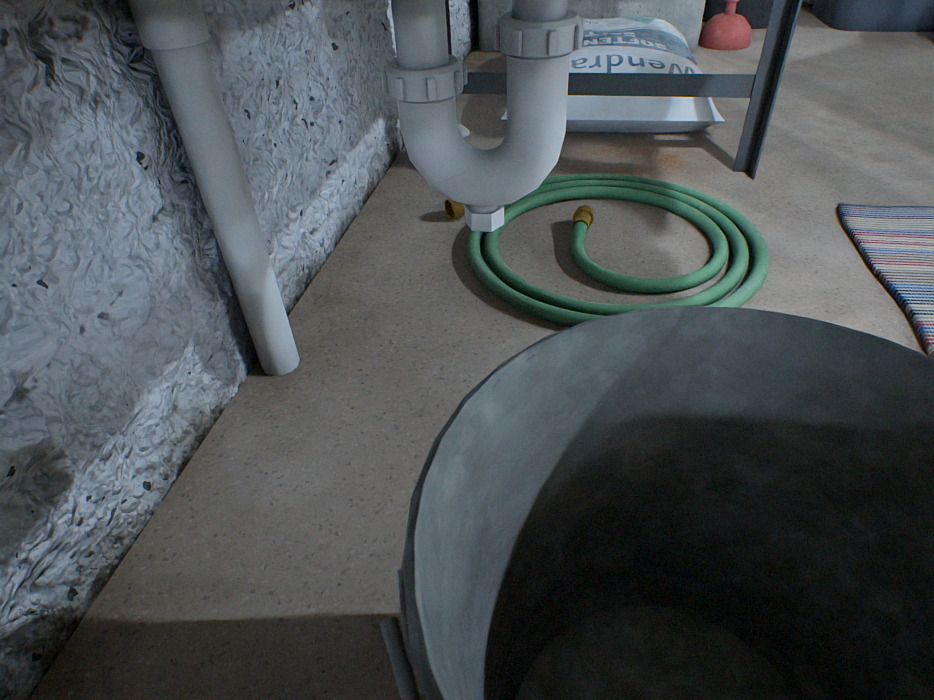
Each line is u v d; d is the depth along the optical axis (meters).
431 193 1.006
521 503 0.332
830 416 0.314
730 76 0.934
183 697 0.410
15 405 0.387
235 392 0.645
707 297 0.717
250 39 0.608
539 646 0.418
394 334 0.713
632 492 0.379
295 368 0.673
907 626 0.310
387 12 1.028
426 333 0.712
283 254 0.720
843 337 0.292
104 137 0.435
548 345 0.293
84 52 0.416
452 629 0.251
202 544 0.503
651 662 0.412
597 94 0.986
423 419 0.604
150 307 0.495
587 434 0.341
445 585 0.246
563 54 0.406
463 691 0.250
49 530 0.413
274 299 0.614
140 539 0.509
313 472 0.558
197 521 0.521
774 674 0.402
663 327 0.313
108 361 0.460
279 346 0.643
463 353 0.681
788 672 0.396
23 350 0.385
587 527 0.386
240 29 0.586
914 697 0.306
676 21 1.571
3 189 0.360
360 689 0.410
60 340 0.408
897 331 0.679
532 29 0.393
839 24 1.740
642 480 0.374
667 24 1.385
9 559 0.384
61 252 0.410
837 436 0.316
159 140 0.493
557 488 0.351
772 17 0.872
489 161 0.473
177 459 0.556
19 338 0.383
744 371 0.323
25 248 0.385
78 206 0.421
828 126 1.167
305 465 0.565
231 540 0.505
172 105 0.482
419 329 0.719
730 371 0.325
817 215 0.894
